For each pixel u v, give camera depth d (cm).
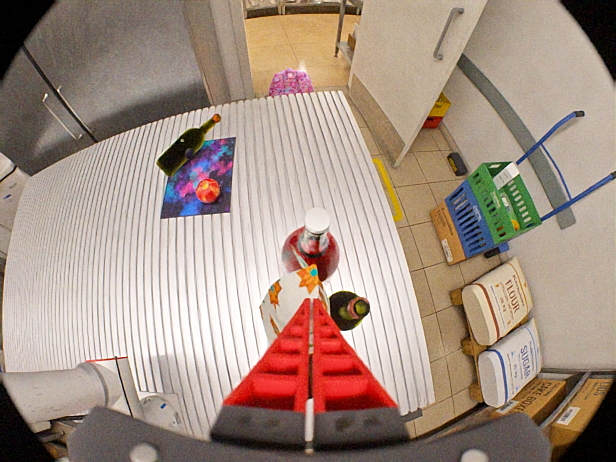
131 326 55.9
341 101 90.0
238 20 112.5
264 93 194.5
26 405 11.1
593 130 53.8
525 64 81.3
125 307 57.1
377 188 74.6
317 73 209.6
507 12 71.8
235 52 136.9
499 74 104.8
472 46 115.5
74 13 31.3
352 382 7.0
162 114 94.2
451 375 116.7
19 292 52.1
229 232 67.3
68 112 66.4
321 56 224.0
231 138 79.5
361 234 69.5
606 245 57.1
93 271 60.7
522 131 103.5
